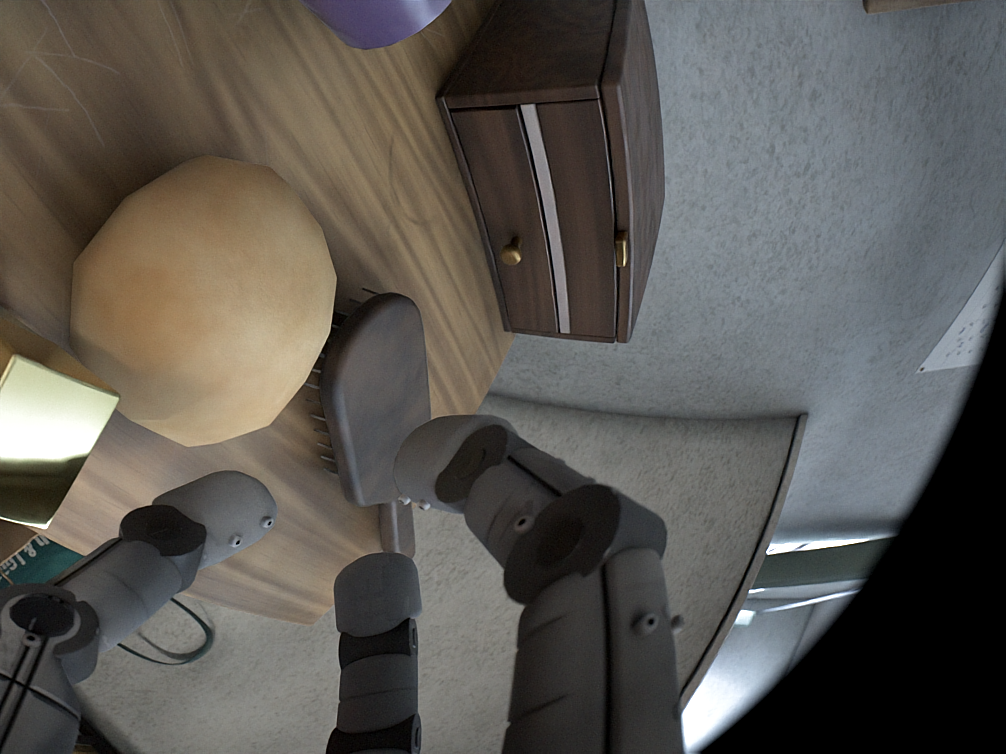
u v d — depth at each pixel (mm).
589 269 244
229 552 82
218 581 179
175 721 400
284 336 142
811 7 172
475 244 295
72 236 162
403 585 77
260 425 146
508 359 687
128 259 133
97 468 157
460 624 406
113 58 174
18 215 154
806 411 215
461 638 378
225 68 198
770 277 273
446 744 179
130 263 132
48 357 96
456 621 416
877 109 125
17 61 157
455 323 282
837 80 165
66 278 160
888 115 113
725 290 332
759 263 284
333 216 224
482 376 308
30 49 160
